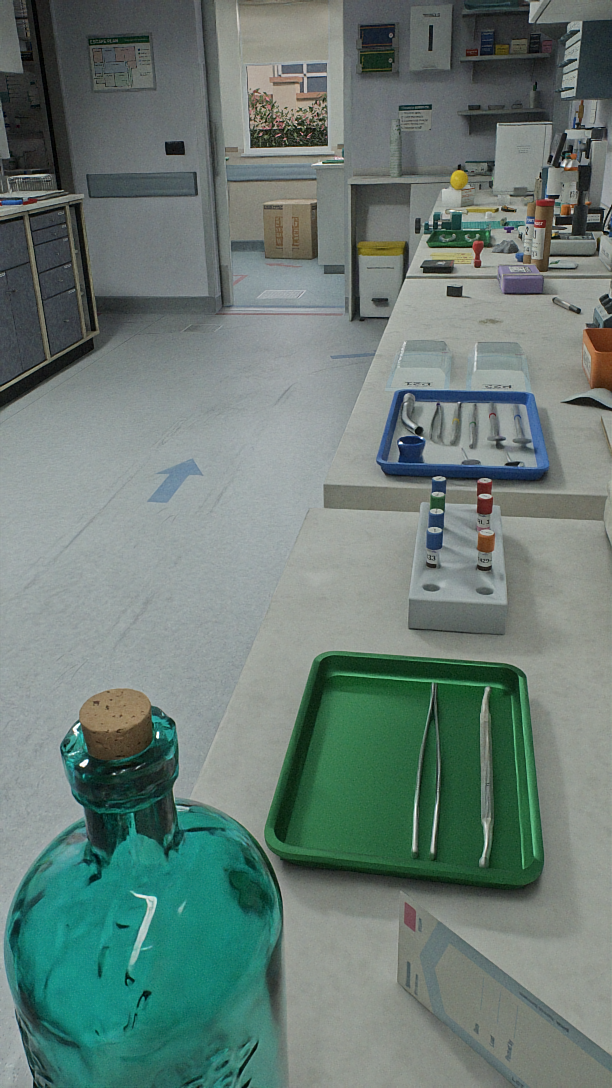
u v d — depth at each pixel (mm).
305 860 439
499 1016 340
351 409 4112
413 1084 349
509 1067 345
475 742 533
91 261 6322
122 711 217
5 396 4357
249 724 560
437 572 679
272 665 619
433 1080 350
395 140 5385
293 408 4154
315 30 8269
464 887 437
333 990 387
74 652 2284
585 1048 307
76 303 5000
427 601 644
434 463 961
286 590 718
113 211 6137
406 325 1610
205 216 6037
